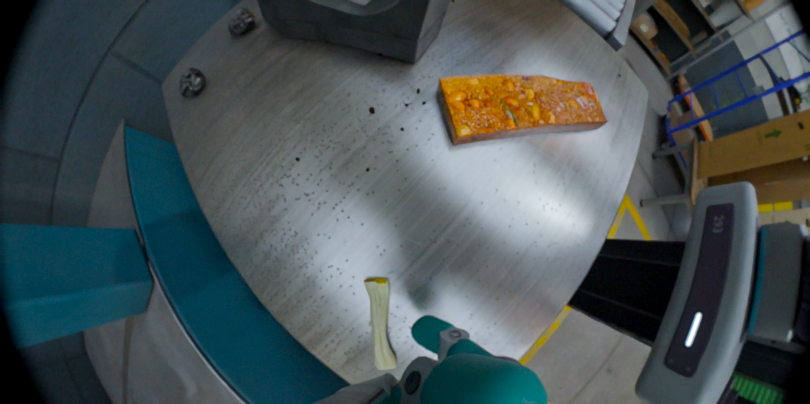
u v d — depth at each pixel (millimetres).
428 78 126
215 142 117
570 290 110
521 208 116
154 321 91
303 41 130
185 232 174
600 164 122
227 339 131
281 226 111
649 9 894
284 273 108
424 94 124
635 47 1236
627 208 964
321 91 123
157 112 186
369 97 123
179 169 224
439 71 127
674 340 66
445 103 114
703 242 77
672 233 952
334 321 105
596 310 303
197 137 118
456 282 110
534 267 112
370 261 111
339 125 120
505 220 115
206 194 112
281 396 124
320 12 95
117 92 94
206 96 123
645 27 1007
